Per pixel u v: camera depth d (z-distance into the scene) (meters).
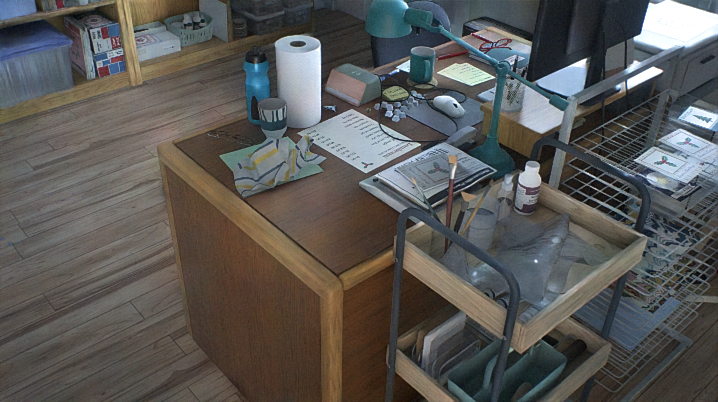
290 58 1.878
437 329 1.643
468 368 1.616
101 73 3.677
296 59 1.877
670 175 1.646
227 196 1.714
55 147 3.290
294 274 1.550
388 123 2.034
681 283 1.987
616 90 2.006
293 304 1.614
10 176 3.083
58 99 3.604
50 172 3.116
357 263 1.524
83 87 3.636
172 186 1.931
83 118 3.523
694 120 1.872
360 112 2.085
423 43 2.592
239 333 1.956
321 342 1.571
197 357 2.255
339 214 1.665
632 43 2.164
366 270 1.514
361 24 4.644
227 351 2.090
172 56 3.933
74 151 3.265
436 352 1.628
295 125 1.995
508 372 1.596
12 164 3.162
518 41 2.564
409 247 1.451
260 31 4.193
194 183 1.793
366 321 1.699
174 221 2.024
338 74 2.159
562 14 1.776
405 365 1.639
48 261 2.623
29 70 3.408
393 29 1.743
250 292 1.784
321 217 1.654
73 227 2.795
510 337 1.291
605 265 1.415
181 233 2.016
